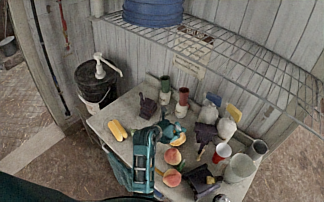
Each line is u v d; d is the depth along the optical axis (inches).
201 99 39.32
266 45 23.73
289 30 19.98
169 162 30.15
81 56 57.85
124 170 32.40
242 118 34.10
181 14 25.71
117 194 55.51
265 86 27.26
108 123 35.57
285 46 21.61
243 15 23.76
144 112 38.45
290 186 59.22
